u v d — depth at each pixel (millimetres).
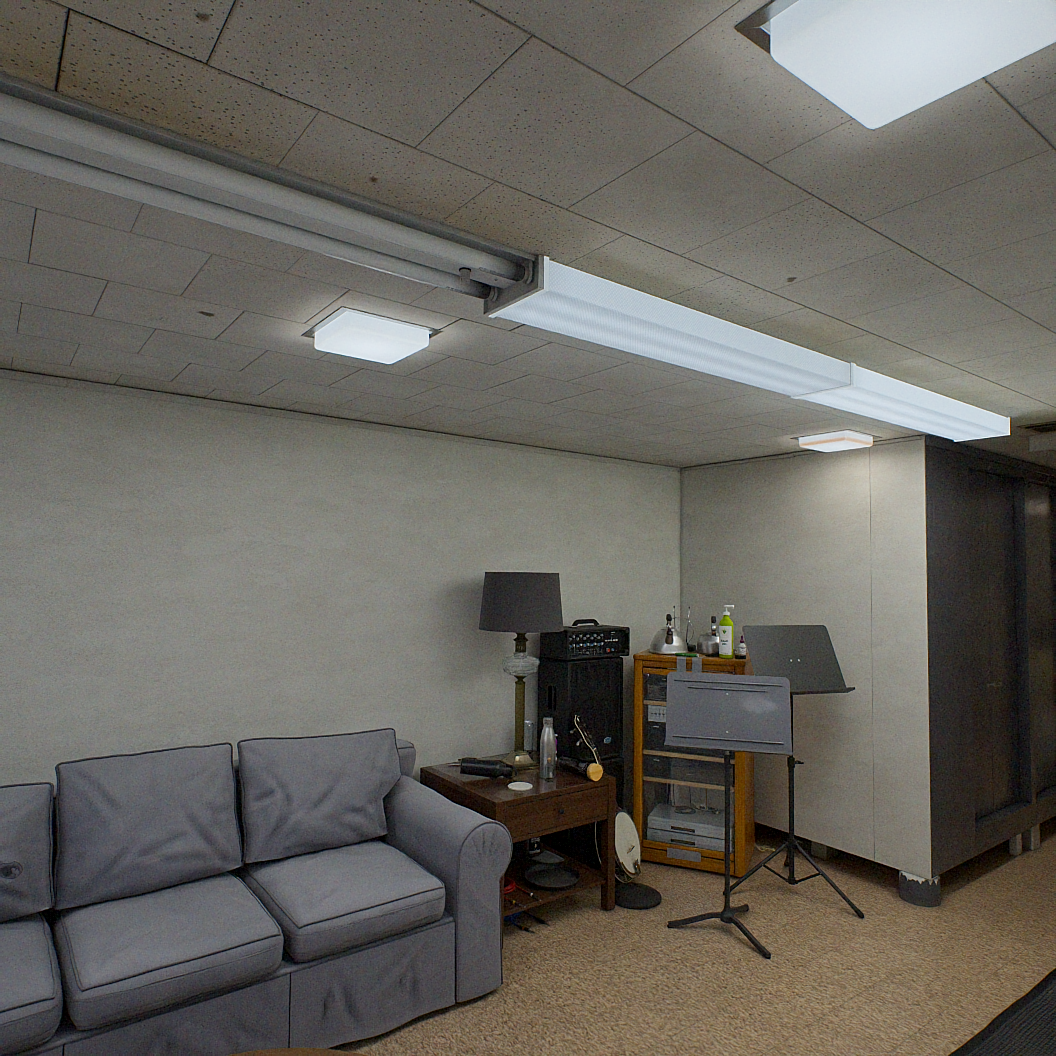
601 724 3795
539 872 3295
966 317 1891
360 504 3323
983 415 2890
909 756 3426
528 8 878
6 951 1956
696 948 2929
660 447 3895
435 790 3291
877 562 3593
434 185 1284
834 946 2962
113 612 2717
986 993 2643
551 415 3145
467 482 3674
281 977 2154
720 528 4366
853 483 3712
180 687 2844
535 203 1342
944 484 3543
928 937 3049
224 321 2012
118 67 990
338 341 2029
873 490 3627
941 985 2690
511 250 1526
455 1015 2462
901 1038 2377
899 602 3498
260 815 2605
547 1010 2498
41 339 2197
